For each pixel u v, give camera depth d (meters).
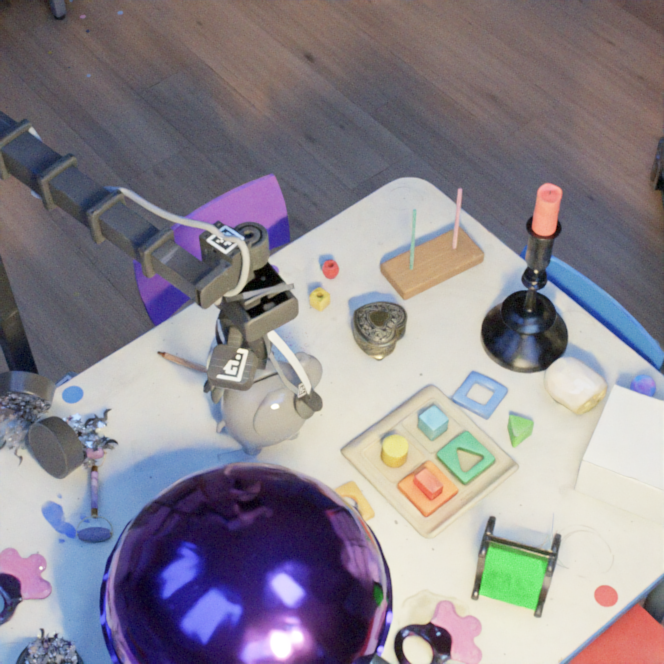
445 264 1.951
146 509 1.529
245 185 2.099
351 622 1.442
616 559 1.664
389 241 2.010
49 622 1.620
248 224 1.462
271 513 1.485
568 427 1.791
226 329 1.553
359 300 1.938
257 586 1.426
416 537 1.688
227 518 1.477
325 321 1.914
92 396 1.835
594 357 1.866
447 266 1.948
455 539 1.686
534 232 1.690
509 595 1.594
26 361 2.199
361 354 1.875
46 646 1.505
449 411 1.790
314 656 1.413
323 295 1.914
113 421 1.808
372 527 1.698
